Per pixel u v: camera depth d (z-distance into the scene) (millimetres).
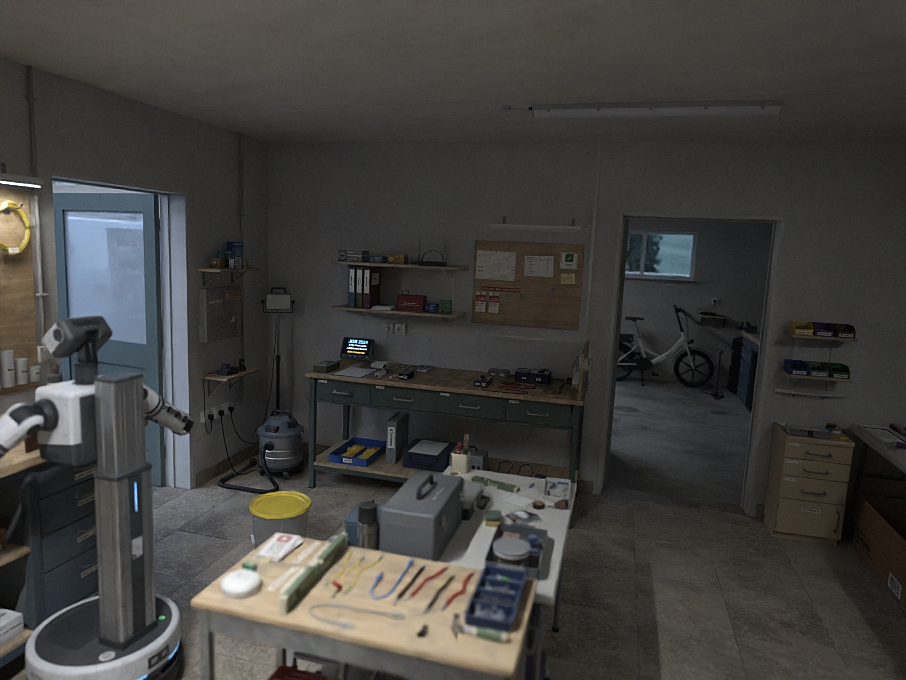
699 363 8862
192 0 2064
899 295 3950
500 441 4783
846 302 4035
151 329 4267
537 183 4463
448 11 2063
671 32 2167
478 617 1635
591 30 2181
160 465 4386
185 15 2207
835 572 3615
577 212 4415
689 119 3510
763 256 8467
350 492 4473
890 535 3476
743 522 4251
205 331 4338
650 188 4265
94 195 4327
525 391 4075
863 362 4052
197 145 4183
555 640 2868
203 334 4345
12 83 2911
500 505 2587
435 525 2030
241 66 2828
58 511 2578
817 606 3248
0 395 2957
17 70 2930
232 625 1699
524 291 4575
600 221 4381
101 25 2352
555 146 4398
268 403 4953
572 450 3967
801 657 2822
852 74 2554
